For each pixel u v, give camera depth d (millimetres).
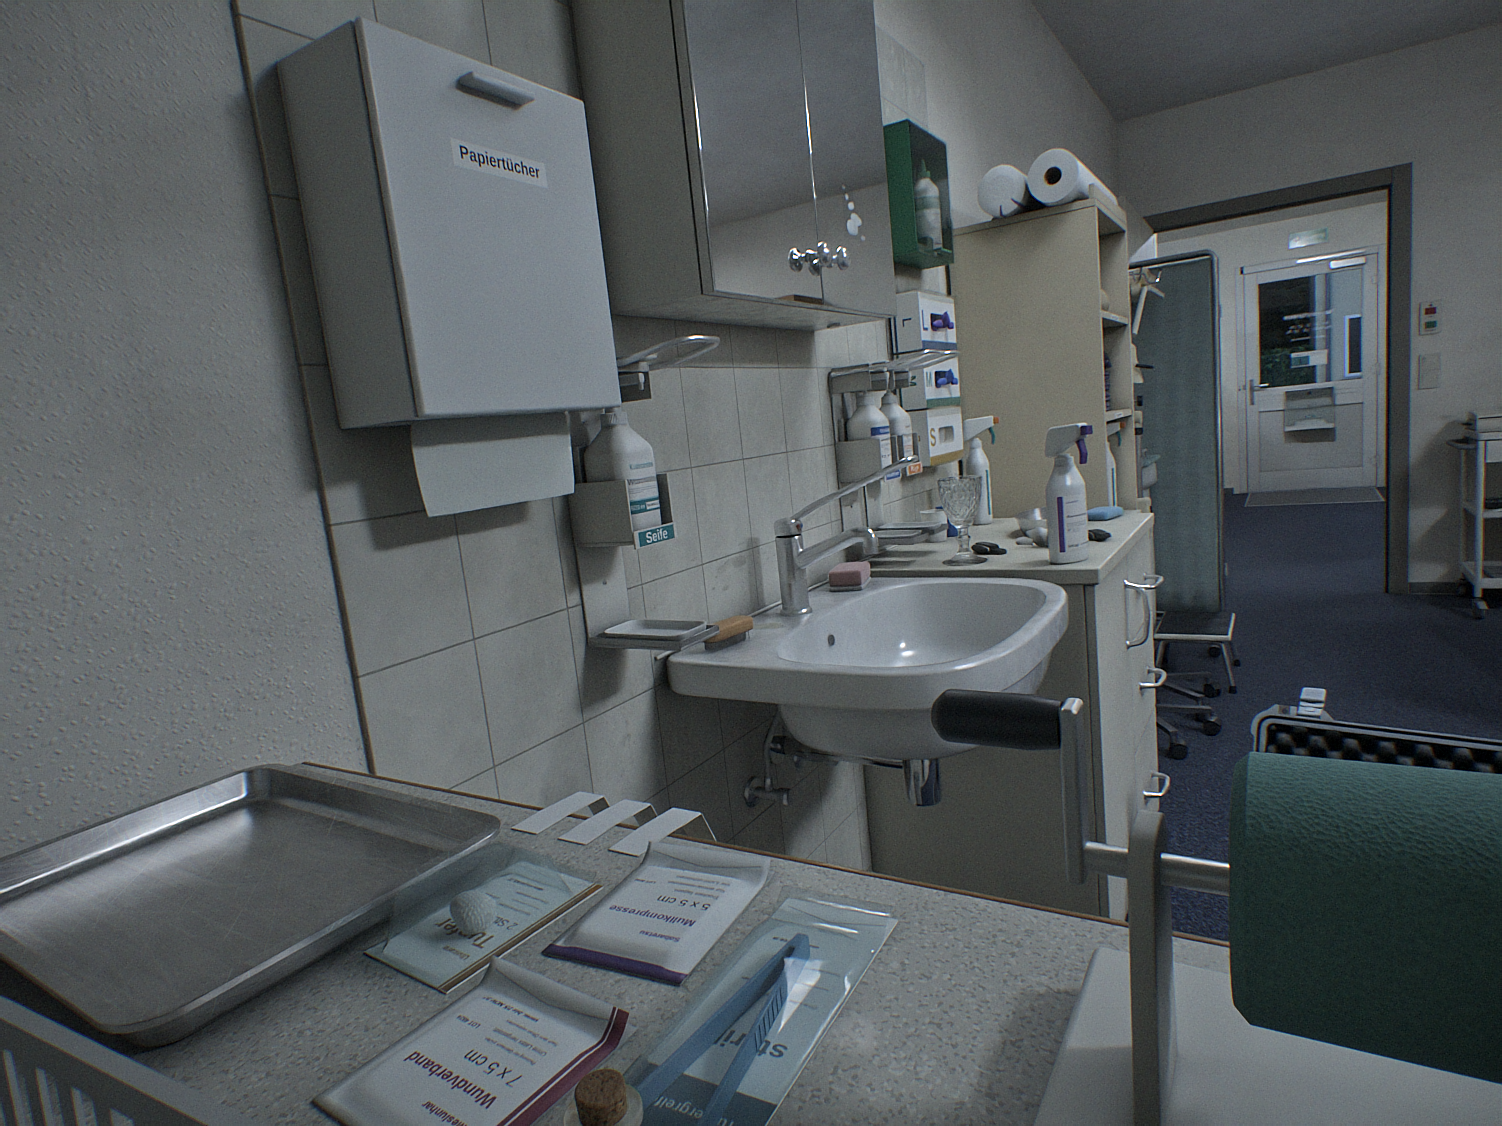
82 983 471
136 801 694
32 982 481
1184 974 355
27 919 551
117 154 687
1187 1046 316
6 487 626
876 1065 353
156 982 465
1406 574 4340
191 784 729
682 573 1301
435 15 933
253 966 428
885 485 1951
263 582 781
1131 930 273
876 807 1838
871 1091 340
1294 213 7880
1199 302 3488
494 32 1002
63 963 494
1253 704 3116
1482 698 2951
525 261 872
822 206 1325
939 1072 346
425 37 922
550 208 902
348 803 658
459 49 959
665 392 1269
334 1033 410
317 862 588
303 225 806
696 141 1053
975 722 297
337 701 840
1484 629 3678
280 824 659
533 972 422
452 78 798
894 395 1816
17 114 633
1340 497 7768
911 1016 379
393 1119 347
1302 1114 282
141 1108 238
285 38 793
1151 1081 274
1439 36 3888
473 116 818
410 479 901
